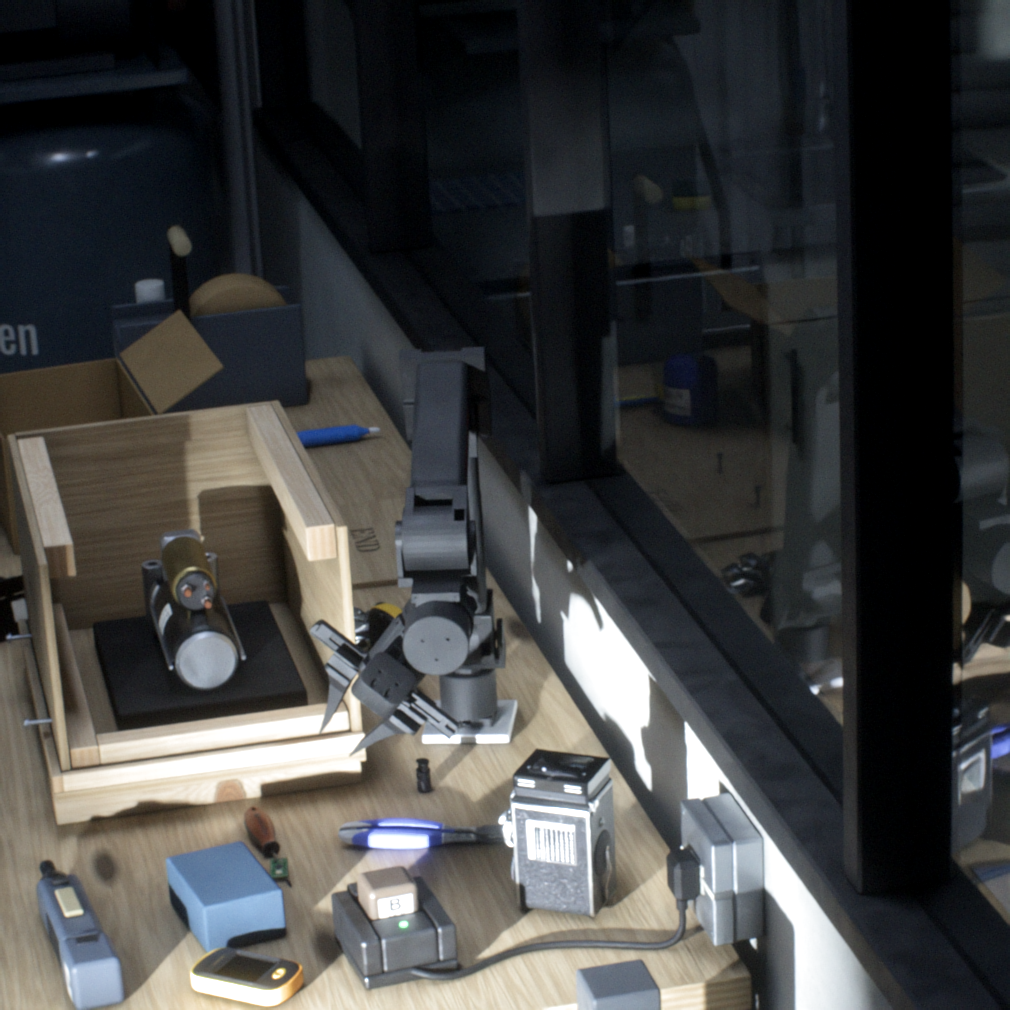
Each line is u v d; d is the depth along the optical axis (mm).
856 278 2246
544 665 3374
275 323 4251
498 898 2851
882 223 2236
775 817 2577
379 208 4330
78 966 2662
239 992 2673
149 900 2880
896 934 2361
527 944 2762
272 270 5413
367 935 2689
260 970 2698
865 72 2194
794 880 2586
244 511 3399
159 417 3339
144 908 2864
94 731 3046
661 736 2993
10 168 4790
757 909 2687
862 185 2222
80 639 3370
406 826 2992
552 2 3205
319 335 4940
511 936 2778
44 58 4772
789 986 2643
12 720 3300
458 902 2848
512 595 3639
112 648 3263
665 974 2695
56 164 4789
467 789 3081
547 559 3416
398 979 2699
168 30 4935
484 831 2962
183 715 3110
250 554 3418
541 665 3375
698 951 2733
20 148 4794
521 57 3243
